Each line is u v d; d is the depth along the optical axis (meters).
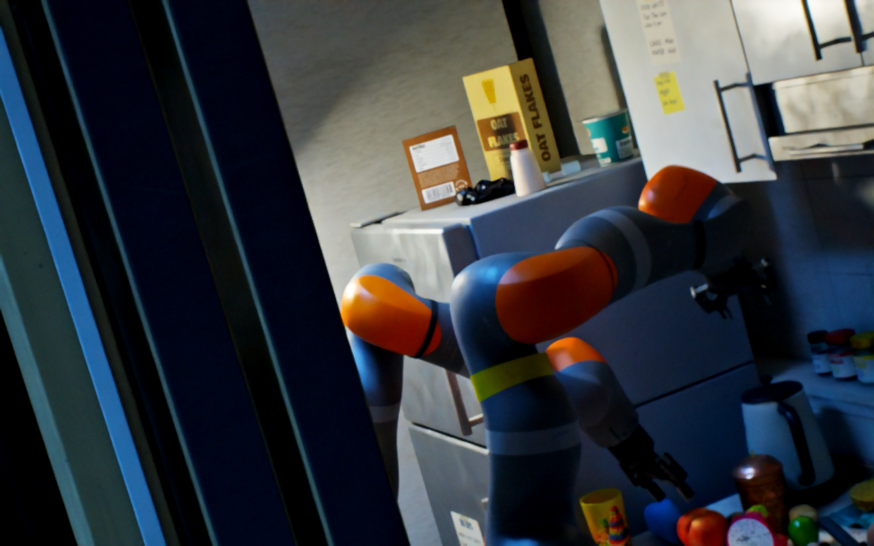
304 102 3.504
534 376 2.070
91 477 0.557
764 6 2.357
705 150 2.645
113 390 0.557
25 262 0.548
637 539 2.858
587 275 2.018
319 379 0.583
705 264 2.212
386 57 3.559
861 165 2.735
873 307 2.833
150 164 0.561
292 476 0.610
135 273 0.560
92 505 0.558
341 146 3.533
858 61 2.189
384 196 3.568
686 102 2.654
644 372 2.946
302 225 0.579
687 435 2.977
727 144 2.575
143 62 0.559
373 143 3.556
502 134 3.268
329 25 3.517
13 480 1.111
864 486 2.632
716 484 2.999
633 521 2.948
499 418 2.060
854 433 2.818
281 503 0.579
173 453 0.594
